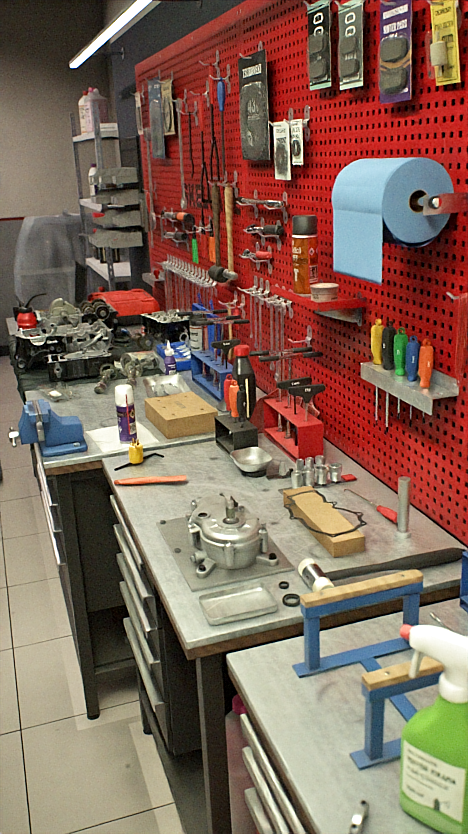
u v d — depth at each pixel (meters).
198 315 2.757
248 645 1.342
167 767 2.000
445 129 1.426
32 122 6.544
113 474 1.996
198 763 2.008
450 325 1.564
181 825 2.031
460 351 1.410
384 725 1.117
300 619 1.359
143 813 2.074
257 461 2.001
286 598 1.398
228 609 1.381
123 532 2.064
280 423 2.178
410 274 1.616
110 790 2.154
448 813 0.916
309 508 1.677
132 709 2.466
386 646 1.284
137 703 2.492
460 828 0.915
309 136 1.986
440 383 1.564
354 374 1.939
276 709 1.159
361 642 1.306
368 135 1.699
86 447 2.166
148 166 3.622
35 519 3.808
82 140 5.653
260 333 2.477
